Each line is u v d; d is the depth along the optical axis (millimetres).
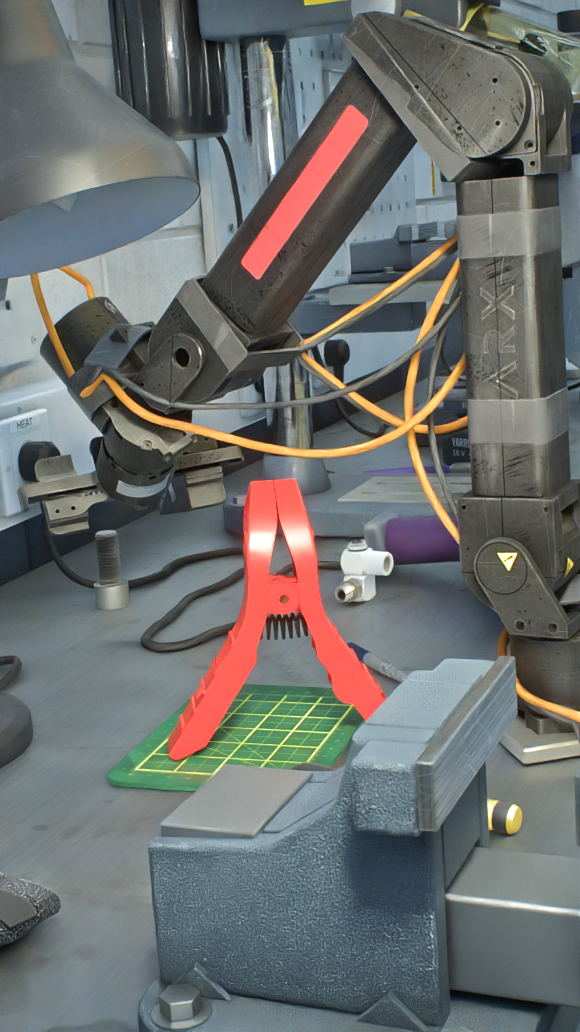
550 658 886
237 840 607
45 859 801
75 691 1074
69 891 761
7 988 671
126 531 1583
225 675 908
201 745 916
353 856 581
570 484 899
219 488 1136
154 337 972
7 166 698
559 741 881
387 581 1305
